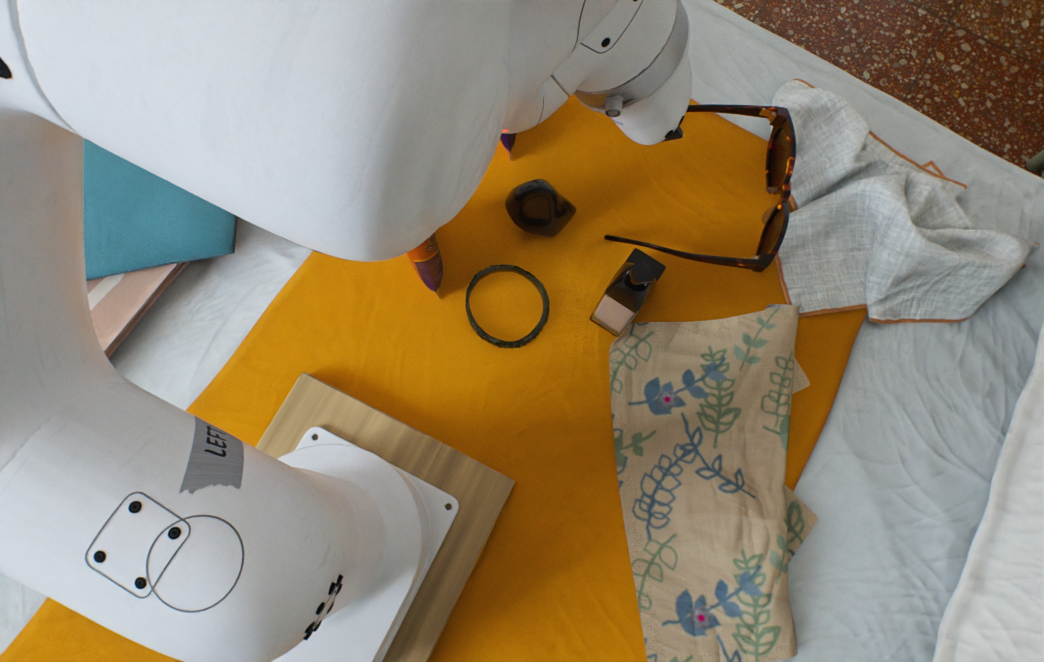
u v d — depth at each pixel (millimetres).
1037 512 483
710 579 533
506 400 565
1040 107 1288
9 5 140
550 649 519
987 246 588
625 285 497
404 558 444
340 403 542
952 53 1309
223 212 563
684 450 552
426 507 520
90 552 244
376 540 400
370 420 540
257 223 162
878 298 599
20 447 250
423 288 586
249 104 134
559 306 589
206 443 272
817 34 1304
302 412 538
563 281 595
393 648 499
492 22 149
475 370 570
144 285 558
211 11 131
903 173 600
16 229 224
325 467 455
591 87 393
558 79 358
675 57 392
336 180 139
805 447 569
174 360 562
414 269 536
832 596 545
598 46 356
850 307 601
